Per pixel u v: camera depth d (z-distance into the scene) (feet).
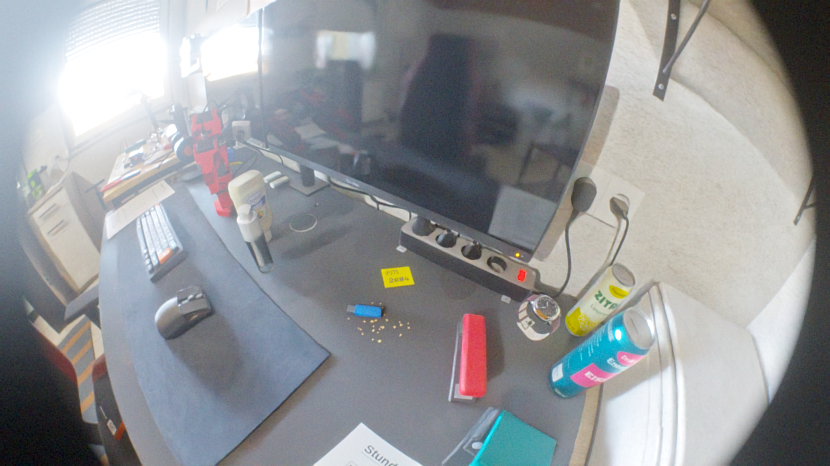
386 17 0.648
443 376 0.889
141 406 0.320
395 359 0.938
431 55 0.660
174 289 0.906
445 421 0.716
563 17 0.403
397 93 0.794
